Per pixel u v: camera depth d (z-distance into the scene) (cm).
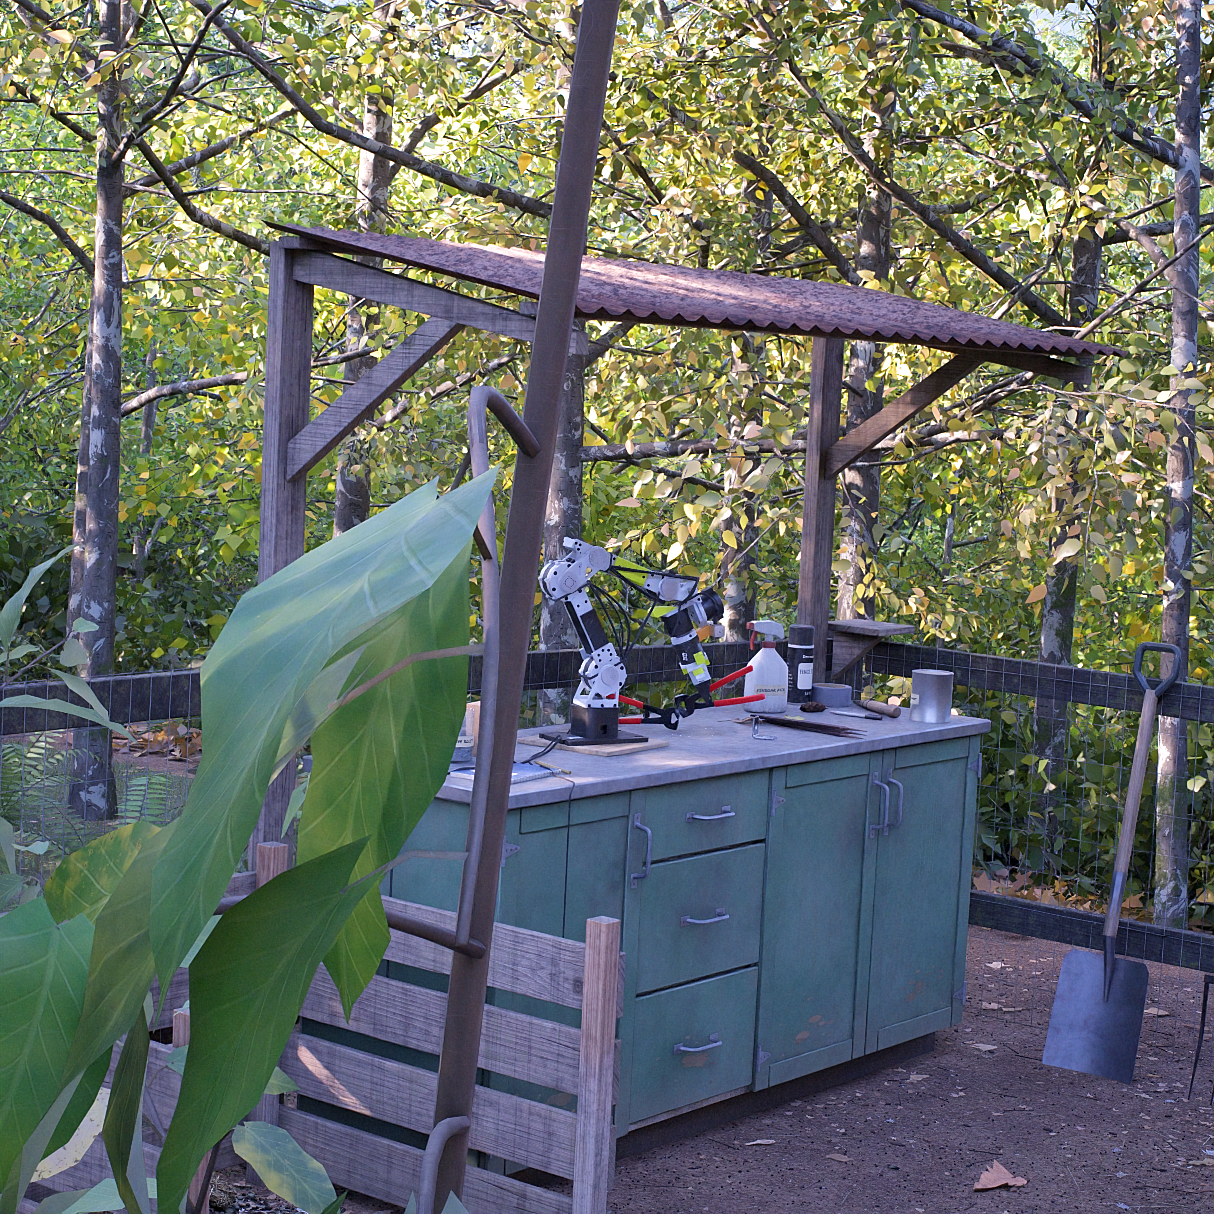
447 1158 116.1
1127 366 759.4
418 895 488.1
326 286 485.1
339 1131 487.9
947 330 554.6
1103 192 843.2
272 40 989.0
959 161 1142.6
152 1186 152.3
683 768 514.6
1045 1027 653.4
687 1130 544.0
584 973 440.3
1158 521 1045.6
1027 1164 535.2
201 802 67.1
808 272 1081.1
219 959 69.9
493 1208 462.8
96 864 105.4
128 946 76.1
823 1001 569.5
